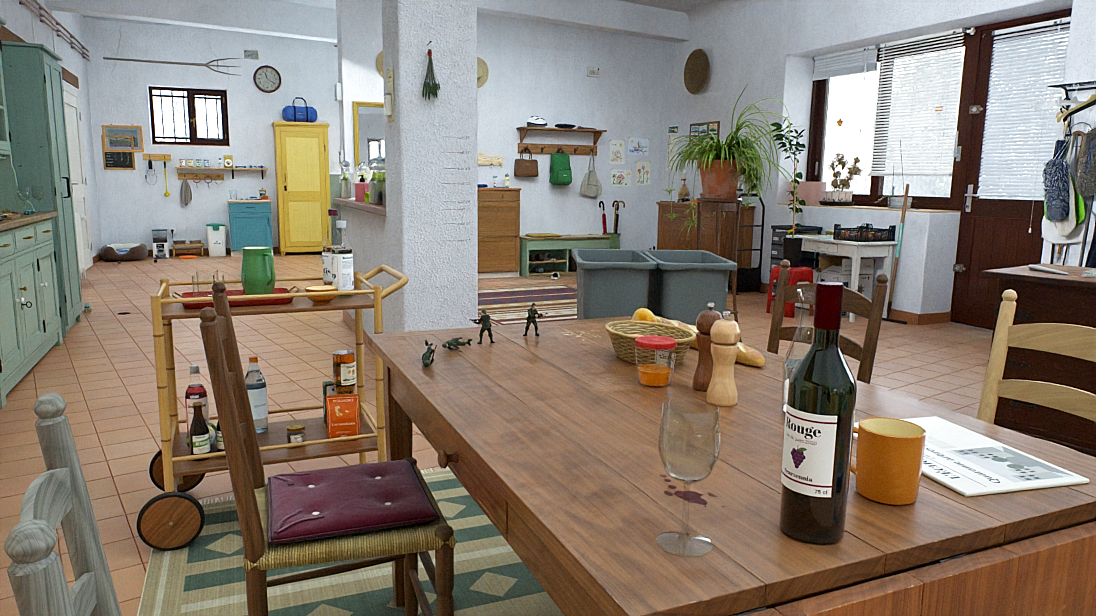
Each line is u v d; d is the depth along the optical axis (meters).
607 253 3.066
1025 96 5.638
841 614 0.791
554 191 9.222
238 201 10.546
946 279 6.278
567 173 9.021
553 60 8.952
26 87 5.004
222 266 9.530
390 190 3.944
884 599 0.814
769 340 2.275
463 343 1.824
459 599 2.084
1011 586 0.902
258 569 1.418
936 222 6.127
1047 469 1.086
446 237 3.837
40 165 5.103
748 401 1.422
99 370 4.451
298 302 2.516
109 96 10.096
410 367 1.641
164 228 10.607
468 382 1.527
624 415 1.328
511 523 1.127
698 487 1.021
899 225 6.351
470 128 3.798
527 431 1.237
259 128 10.895
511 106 8.834
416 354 1.761
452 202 3.821
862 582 0.896
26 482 2.836
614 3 8.312
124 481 2.857
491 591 2.126
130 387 4.108
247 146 10.869
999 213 5.910
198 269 9.211
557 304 6.981
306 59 11.002
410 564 1.919
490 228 8.674
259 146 10.933
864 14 6.571
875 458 0.969
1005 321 1.678
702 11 8.658
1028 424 3.290
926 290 6.204
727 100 8.387
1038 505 0.978
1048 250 5.217
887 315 6.370
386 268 2.799
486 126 8.751
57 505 0.762
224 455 2.387
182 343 5.187
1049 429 3.224
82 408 3.732
